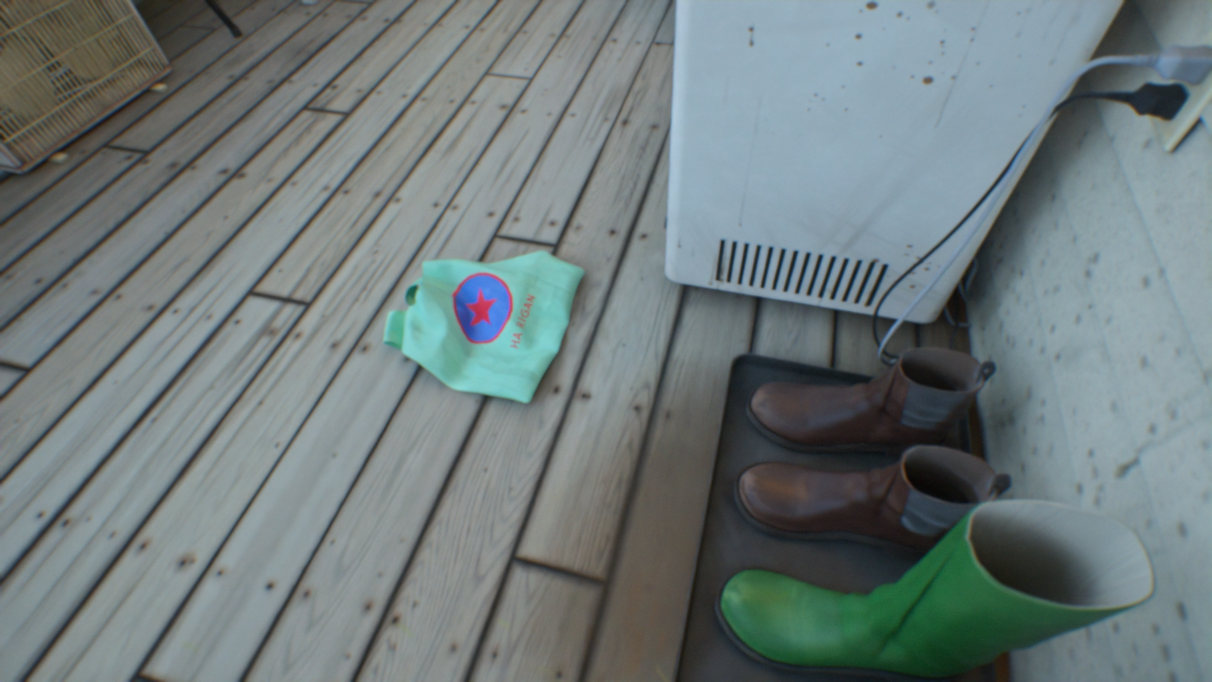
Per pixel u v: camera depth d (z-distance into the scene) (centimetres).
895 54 72.5
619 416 99.6
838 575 82.2
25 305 121.0
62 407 105.2
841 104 78.8
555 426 98.9
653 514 88.8
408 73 172.7
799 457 93.3
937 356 83.6
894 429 87.1
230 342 112.8
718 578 82.6
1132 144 69.9
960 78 72.6
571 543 86.8
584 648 78.1
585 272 120.5
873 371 103.1
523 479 93.3
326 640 80.1
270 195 139.9
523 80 167.7
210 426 101.5
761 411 93.8
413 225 131.5
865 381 100.1
